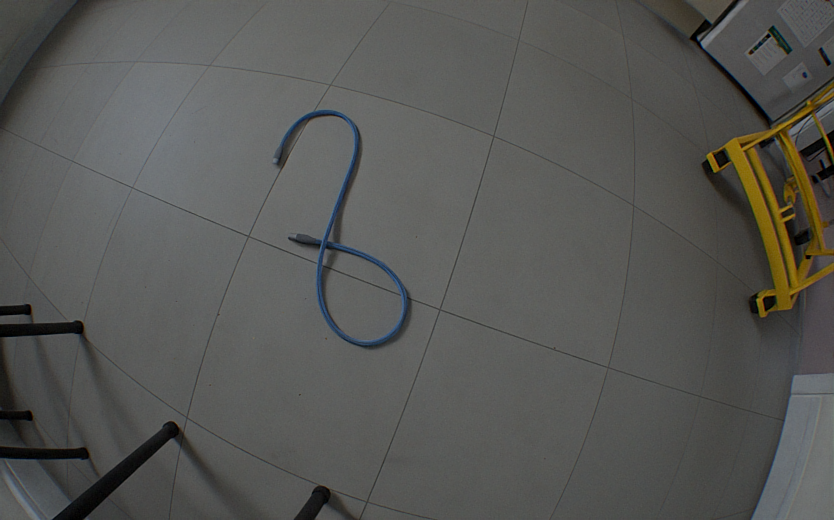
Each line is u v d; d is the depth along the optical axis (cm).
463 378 44.3
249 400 41.9
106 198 46.7
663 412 44.0
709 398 44.7
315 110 51.7
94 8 63.0
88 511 15.2
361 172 49.6
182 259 45.4
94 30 58.9
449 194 49.6
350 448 41.4
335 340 44.5
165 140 49.6
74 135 49.5
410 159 50.5
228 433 40.6
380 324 45.2
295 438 41.2
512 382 44.4
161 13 58.7
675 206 52.7
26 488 22.8
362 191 49.0
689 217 52.5
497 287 47.1
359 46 55.4
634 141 55.1
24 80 55.3
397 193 49.2
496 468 41.6
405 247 47.6
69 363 39.5
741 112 65.9
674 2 62.1
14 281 40.9
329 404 42.6
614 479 41.3
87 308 42.2
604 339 46.3
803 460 27.7
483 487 40.9
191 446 39.5
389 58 55.0
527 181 50.9
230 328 43.8
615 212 51.0
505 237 48.7
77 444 36.1
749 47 49.3
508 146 52.1
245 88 52.4
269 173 48.9
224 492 38.3
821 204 67.3
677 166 55.1
